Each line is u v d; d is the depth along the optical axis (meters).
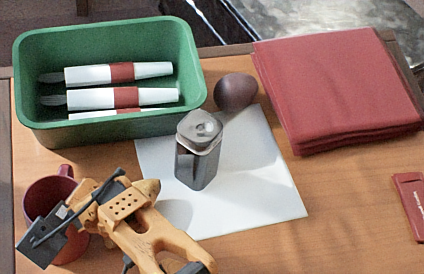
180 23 1.149
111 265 0.983
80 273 0.975
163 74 1.177
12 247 0.997
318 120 1.103
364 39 1.210
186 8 2.169
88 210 0.788
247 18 1.851
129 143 1.109
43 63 1.168
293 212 1.039
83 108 1.124
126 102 1.126
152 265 0.723
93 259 0.988
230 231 1.018
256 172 1.080
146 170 1.078
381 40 1.220
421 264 0.994
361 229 1.026
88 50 1.167
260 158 1.096
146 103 1.136
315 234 1.019
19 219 1.024
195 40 2.200
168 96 1.137
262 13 1.864
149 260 0.727
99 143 1.098
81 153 1.096
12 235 1.008
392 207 1.049
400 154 1.107
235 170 1.082
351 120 1.105
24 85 1.091
